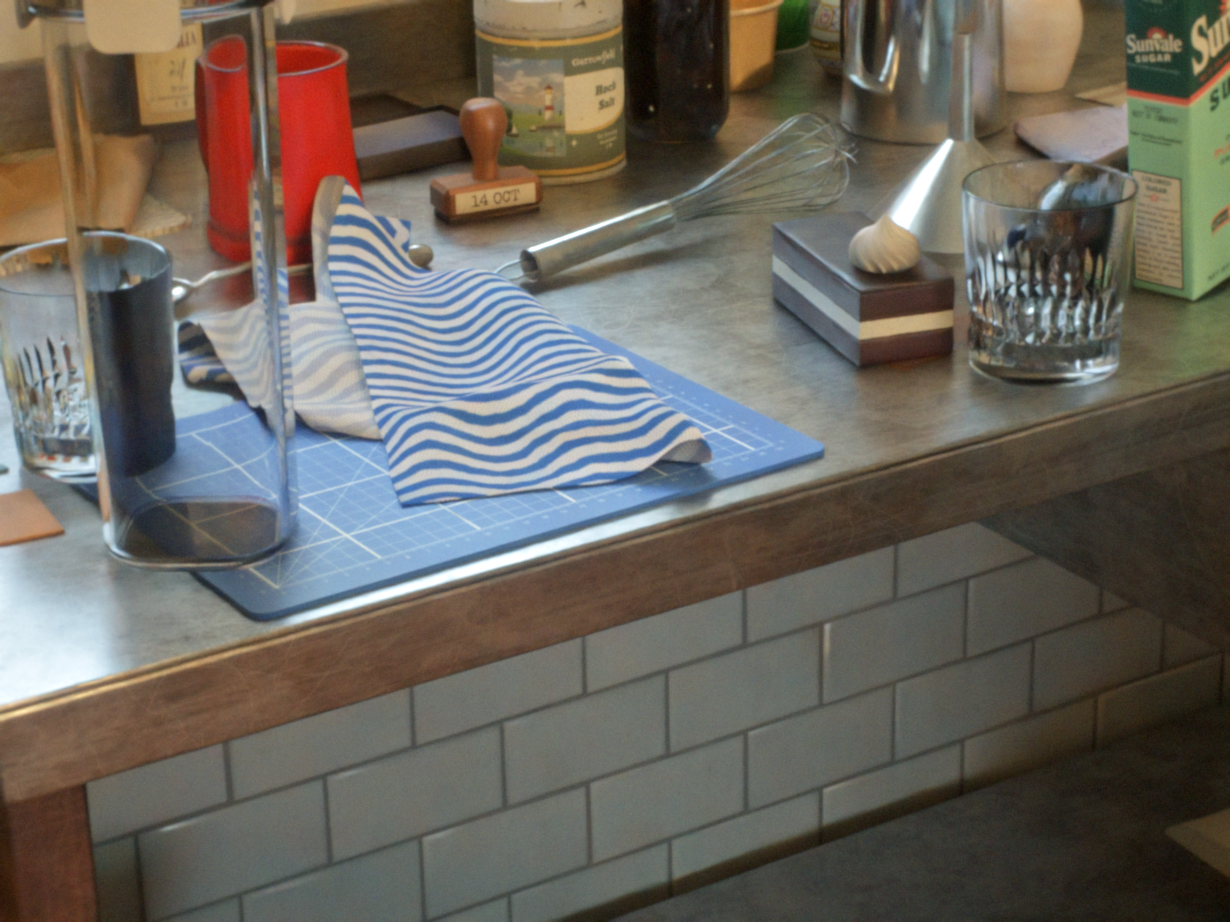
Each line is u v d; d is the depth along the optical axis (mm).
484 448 1315
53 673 1128
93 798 2012
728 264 1579
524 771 2213
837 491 1299
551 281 1560
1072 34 1878
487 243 1625
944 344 1432
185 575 1212
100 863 2033
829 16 1925
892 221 1422
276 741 2080
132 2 1095
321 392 1393
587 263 1587
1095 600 2497
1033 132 1773
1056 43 1873
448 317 1476
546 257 1551
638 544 1247
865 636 2362
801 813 2388
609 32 1711
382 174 1749
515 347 1425
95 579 1210
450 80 1965
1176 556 1557
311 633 1170
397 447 1319
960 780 2480
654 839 2309
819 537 1302
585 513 1255
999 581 2426
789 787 2370
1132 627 2534
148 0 1095
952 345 1434
